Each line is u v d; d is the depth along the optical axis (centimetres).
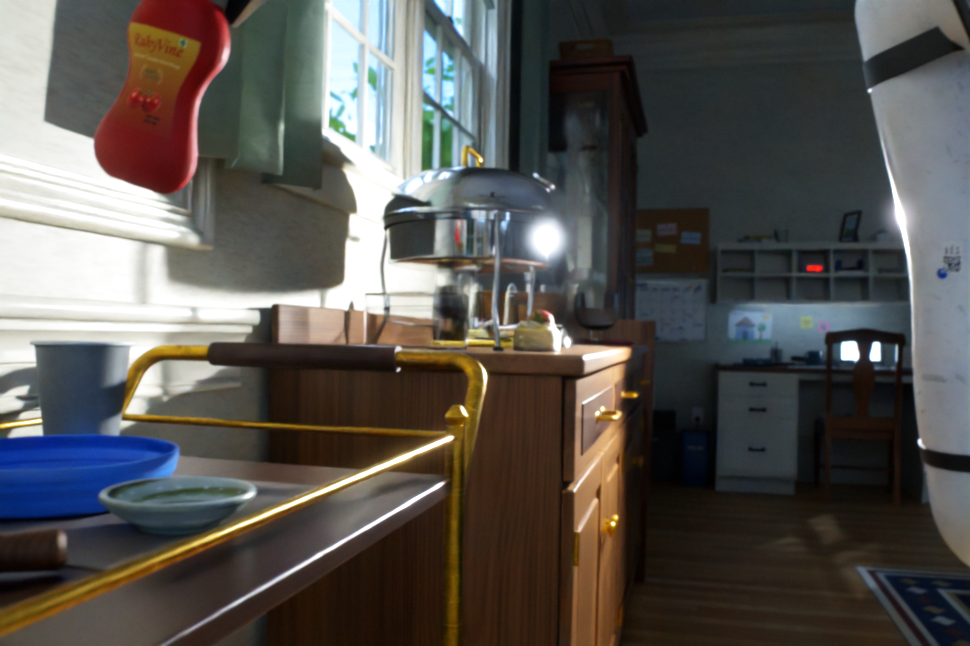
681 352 538.0
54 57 85.0
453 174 135.5
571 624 114.0
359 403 122.6
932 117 59.0
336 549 47.6
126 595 37.1
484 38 280.8
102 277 93.3
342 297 159.2
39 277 83.9
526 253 136.5
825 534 372.7
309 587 124.2
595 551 143.2
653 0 485.6
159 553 31.1
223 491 53.9
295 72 119.4
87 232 90.7
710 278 534.0
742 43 525.4
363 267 169.1
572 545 114.1
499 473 116.7
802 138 520.4
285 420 125.8
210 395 115.3
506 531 116.2
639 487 270.0
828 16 494.7
